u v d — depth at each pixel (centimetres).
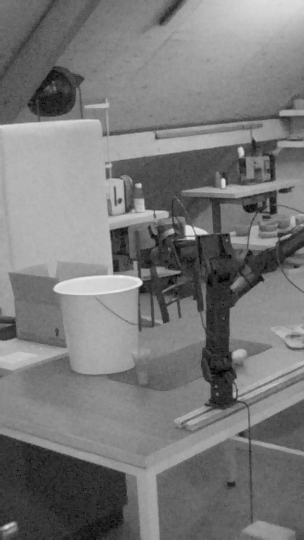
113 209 636.4
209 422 243.8
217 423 244.4
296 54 765.1
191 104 745.1
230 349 311.3
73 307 288.7
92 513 344.6
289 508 361.6
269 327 336.7
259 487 383.4
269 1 647.9
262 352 305.8
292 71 795.7
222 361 249.4
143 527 230.6
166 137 755.4
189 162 868.0
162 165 836.9
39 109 554.6
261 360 297.0
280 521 351.0
